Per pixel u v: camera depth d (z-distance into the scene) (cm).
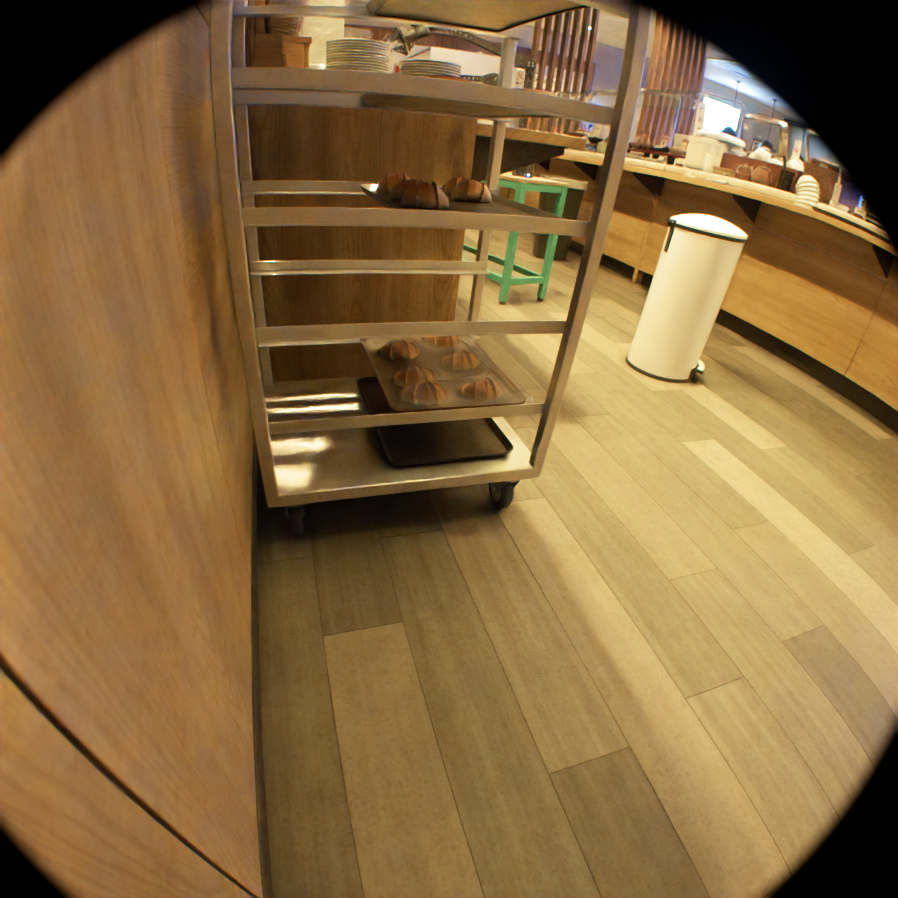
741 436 156.5
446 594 94.1
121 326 29.3
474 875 56.9
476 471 100.3
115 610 24.1
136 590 27.7
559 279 309.2
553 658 84.2
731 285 246.8
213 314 71.2
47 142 17.9
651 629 90.4
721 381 194.4
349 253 122.3
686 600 96.8
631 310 266.3
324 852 57.9
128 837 20.1
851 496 133.2
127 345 30.3
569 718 75.3
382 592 93.3
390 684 78.2
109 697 21.6
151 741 26.0
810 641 89.2
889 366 170.5
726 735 73.3
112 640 23.1
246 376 73.2
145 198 35.7
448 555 102.5
